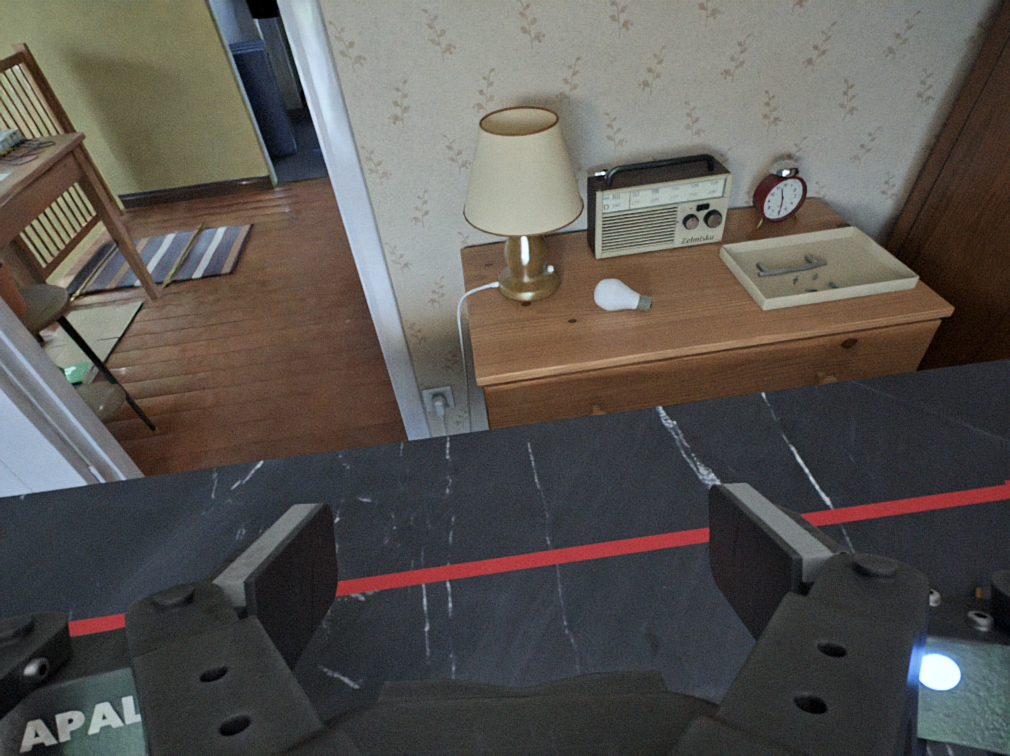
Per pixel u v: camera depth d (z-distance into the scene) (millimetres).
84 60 3107
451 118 1095
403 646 596
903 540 634
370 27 984
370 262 1254
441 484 749
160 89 3237
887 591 74
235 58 3630
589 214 1155
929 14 1078
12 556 726
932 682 73
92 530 745
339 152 1096
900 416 765
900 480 691
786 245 1133
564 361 938
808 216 1217
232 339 2450
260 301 2658
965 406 768
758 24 1053
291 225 3232
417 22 987
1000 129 1043
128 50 3101
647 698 58
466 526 698
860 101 1169
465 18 992
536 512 704
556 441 787
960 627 74
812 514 668
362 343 2345
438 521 707
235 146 3478
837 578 78
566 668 565
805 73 1120
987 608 78
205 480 792
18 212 1976
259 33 4861
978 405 767
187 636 73
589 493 718
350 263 2848
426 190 1180
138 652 70
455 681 64
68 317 2691
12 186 1919
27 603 675
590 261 1162
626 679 63
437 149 1129
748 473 719
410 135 1106
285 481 777
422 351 1448
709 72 1097
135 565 700
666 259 1141
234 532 723
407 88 1052
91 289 2864
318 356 2306
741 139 1190
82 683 74
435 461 779
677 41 1055
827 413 780
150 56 3130
